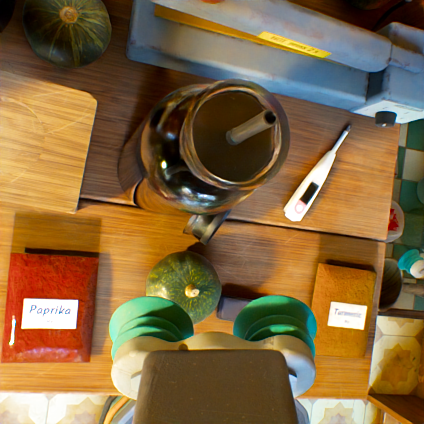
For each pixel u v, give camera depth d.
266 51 0.441
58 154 0.332
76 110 0.335
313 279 0.511
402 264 0.592
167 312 0.171
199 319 0.429
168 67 0.448
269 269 0.496
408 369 1.562
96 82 0.441
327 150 0.514
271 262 0.496
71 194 0.335
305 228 0.509
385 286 0.688
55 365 0.433
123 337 0.161
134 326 0.166
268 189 0.494
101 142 0.443
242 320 0.174
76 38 0.378
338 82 0.464
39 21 0.371
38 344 0.412
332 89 0.462
